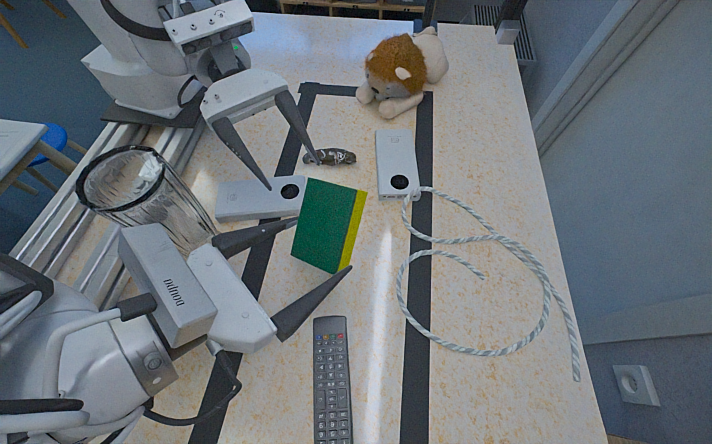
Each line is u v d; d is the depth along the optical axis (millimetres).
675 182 791
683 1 849
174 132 536
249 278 440
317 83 648
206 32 312
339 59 688
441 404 363
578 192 1147
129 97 524
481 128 580
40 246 425
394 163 512
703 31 783
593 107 1124
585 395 367
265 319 261
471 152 551
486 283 434
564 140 1275
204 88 575
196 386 374
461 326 406
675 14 865
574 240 1137
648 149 878
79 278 402
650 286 822
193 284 195
